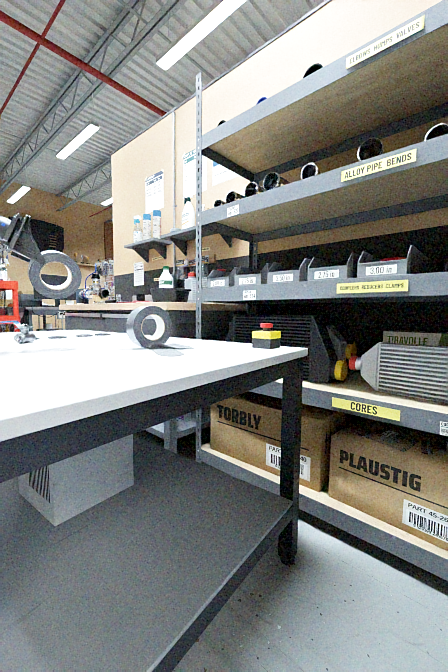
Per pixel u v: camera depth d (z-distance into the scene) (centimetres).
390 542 99.8
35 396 39.6
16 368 58.8
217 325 187.8
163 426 170.8
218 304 175.3
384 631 80.5
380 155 95.0
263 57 177.0
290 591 91.8
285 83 168.6
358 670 71.6
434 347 99.7
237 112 192.0
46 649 54.4
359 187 116.4
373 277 98.5
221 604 68.2
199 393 57.7
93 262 955.2
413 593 91.5
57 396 39.7
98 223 958.8
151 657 53.3
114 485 100.2
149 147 256.0
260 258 186.9
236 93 191.6
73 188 825.6
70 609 61.7
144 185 264.1
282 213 147.5
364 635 79.4
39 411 34.2
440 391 99.4
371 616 84.5
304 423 124.6
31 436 34.6
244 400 145.9
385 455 103.8
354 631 80.4
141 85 448.5
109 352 83.1
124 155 282.6
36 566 72.0
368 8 138.6
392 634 79.8
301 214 148.7
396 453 102.8
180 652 57.9
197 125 147.7
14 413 33.0
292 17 341.1
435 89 113.5
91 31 362.8
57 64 409.0
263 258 185.4
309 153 159.7
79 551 76.7
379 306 143.0
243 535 82.7
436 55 98.6
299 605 87.4
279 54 170.0
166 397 51.0
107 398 41.0
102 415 41.7
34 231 816.9
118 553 76.1
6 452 32.7
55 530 83.9
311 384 122.3
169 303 149.1
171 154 237.5
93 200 912.4
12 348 90.0
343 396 107.5
